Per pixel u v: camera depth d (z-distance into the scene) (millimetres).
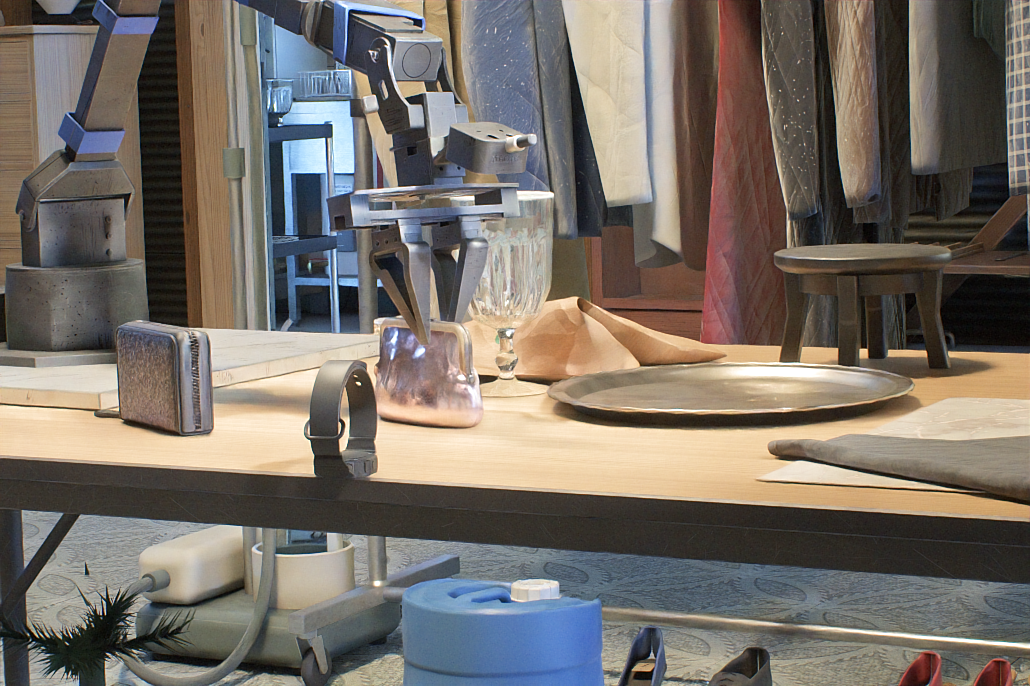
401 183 1818
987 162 3653
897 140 3569
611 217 4028
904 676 3633
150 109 6934
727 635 4325
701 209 3777
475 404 1793
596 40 3615
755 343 3686
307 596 4175
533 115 3655
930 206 3820
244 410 1934
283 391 2044
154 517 1754
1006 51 3351
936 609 4482
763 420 1772
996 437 1677
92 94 2138
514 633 3001
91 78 2137
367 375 1624
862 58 3434
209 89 6718
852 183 3467
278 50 9922
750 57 3623
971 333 5885
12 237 6507
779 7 3499
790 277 2102
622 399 1906
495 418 1850
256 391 2049
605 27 3603
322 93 10223
